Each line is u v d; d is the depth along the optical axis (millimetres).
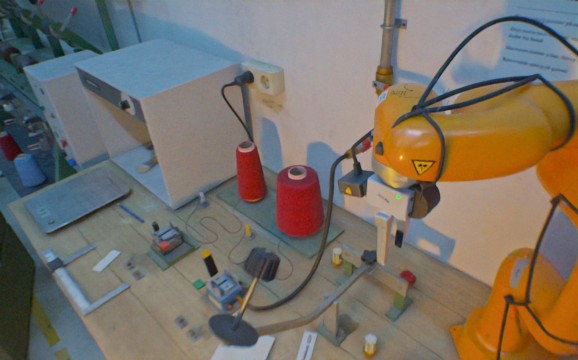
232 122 1219
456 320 847
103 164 1441
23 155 2102
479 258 902
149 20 1482
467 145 389
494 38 664
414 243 1031
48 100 1329
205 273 996
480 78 711
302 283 924
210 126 1164
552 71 625
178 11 1312
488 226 845
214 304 913
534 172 721
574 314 483
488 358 700
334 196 1180
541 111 404
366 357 792
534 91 429
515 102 405
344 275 958
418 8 732
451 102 773
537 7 600
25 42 2564
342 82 949
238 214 1171
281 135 1226
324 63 961
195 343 841
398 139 403
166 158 1098
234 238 1091
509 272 621
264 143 1315
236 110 1211
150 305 926
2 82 1985
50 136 1662
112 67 1177
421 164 401
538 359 691
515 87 411
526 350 704
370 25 821
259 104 1232
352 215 1138
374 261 817
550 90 430
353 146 559
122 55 1264
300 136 1161
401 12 760
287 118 1165
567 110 423
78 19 2006
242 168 1118
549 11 591
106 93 1139
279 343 830
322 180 1185
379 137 453
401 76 826
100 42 1937
